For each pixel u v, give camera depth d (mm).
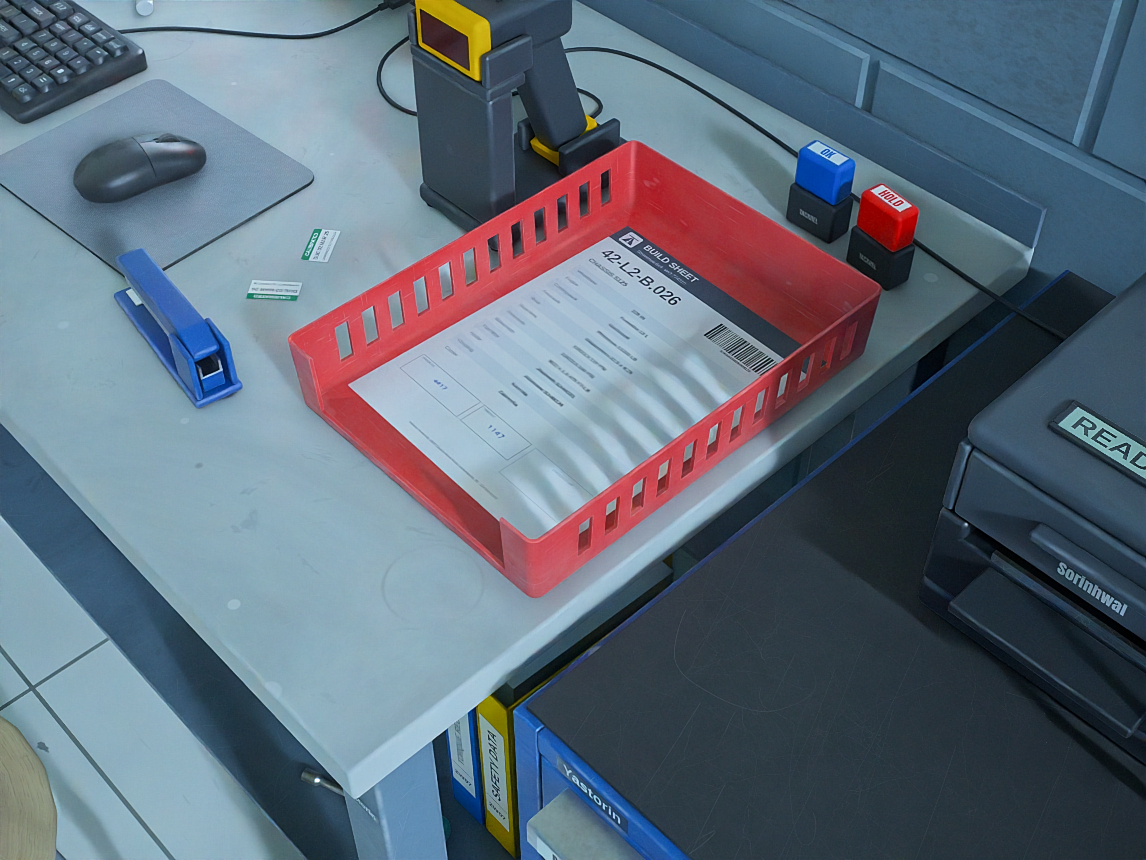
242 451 1011
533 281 1130
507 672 908
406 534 959
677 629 906
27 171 1230
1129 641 793
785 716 863
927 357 1228
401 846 1017
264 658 891
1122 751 846
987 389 1055
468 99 1073
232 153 1248
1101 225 1135
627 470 993
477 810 1583
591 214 1168
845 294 1064
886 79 1222
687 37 1340
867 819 816
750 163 1245
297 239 1173
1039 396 807
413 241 1171
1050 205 1162
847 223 1169
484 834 1592
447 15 1038
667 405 1036
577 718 862
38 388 1054
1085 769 838
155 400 1045
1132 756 843
